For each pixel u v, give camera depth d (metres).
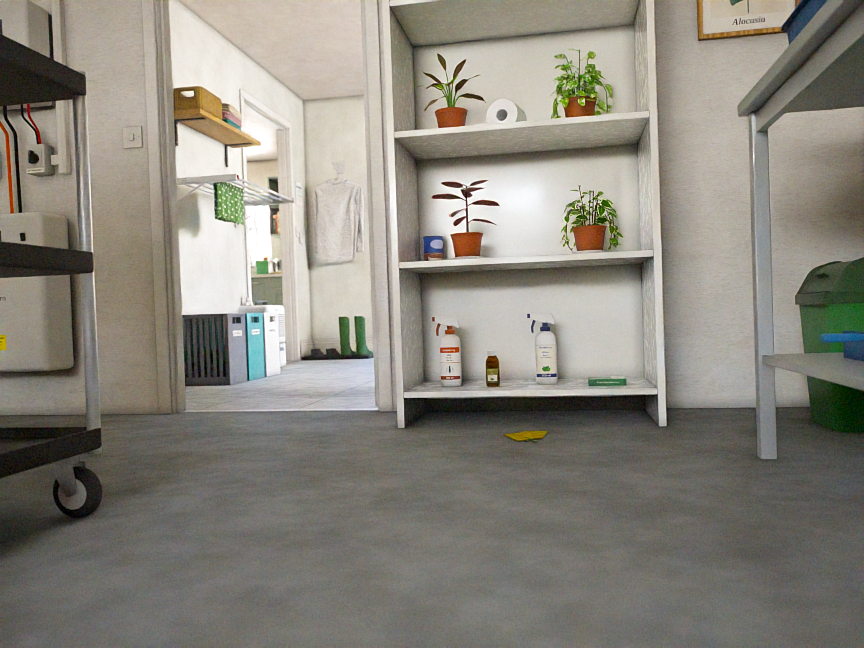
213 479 1.675
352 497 1.464
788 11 2.453
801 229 2.477
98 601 0.960
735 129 2.507
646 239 2.351
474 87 2.632
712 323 2.535
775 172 2.487
